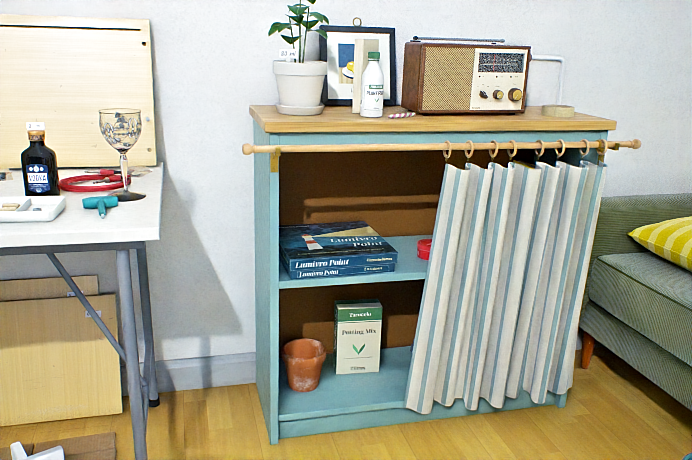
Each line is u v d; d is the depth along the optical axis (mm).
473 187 1539
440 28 1796
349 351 1855
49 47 1528
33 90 1528
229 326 1909
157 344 1870
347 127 1460
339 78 1723
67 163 1561
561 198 1608
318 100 1549
